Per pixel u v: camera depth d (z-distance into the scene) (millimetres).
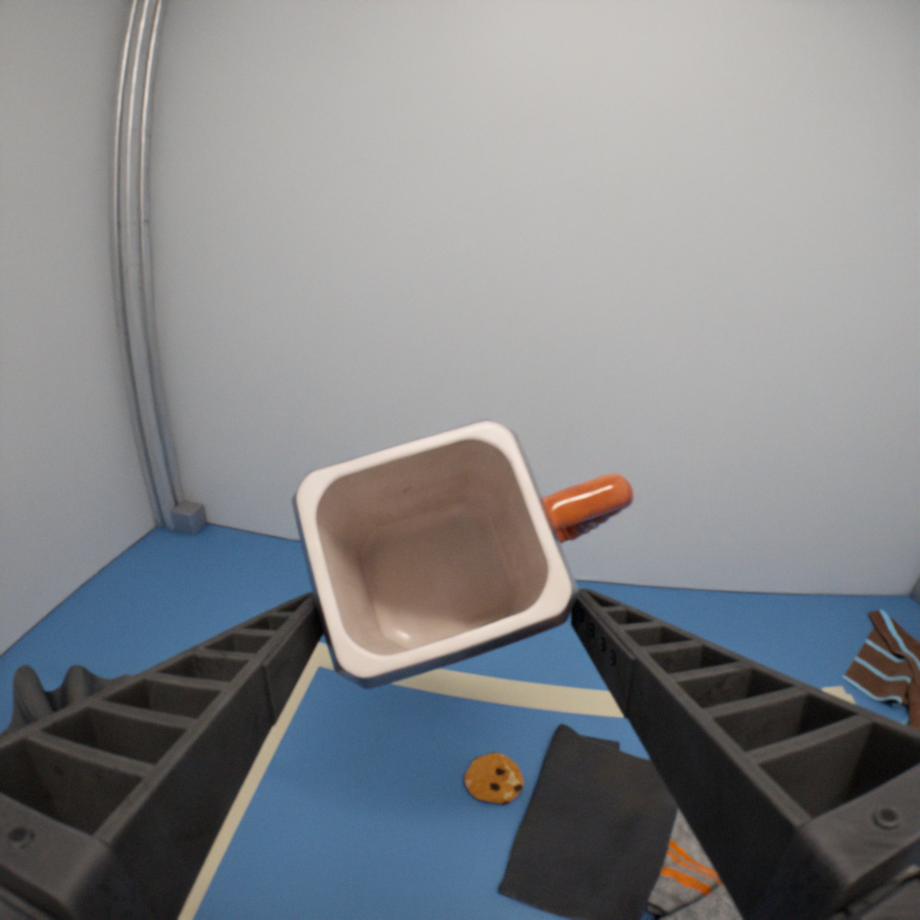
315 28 368
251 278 489
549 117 385
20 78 239
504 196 422
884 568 508
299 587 531
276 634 111
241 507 618
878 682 375
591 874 238
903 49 259
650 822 266
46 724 54
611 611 131
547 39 352
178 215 469
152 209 469
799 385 444
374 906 217
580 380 483
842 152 339
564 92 373
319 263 473
